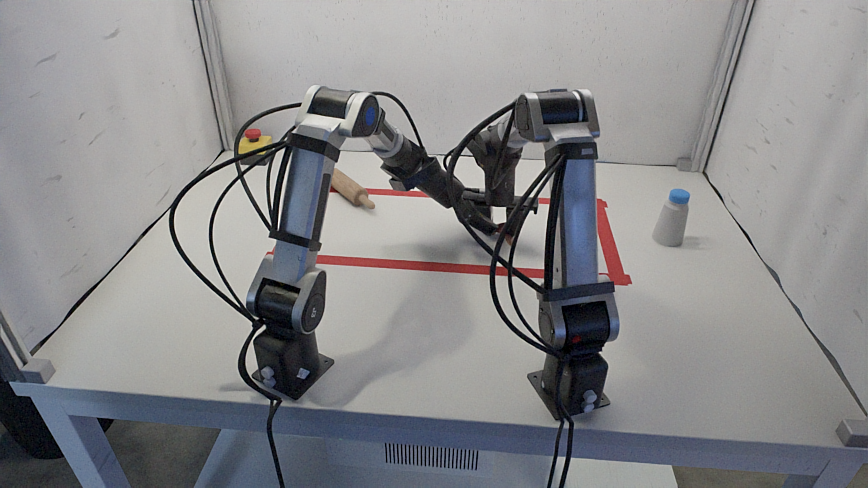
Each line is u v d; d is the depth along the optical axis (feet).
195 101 4.433
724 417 2.597
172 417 2.819
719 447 2.526
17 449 5.878
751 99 3.967
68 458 3.121
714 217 4.097
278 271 2.553
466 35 4.381
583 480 4.781
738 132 4.144
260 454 4.969
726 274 3.519
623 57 4.358
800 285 3.231
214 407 2.691
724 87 4.295
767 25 3.790
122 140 3.578
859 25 2.819
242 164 4.744
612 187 4.468
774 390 2.733
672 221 3.688
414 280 3.445
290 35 4.497
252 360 2.878
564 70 4.449
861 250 2.733
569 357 2.471
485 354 2.927
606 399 2.665
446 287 3.390
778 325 3.126
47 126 2.917
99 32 3.278
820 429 2.540
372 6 4.324
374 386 2.741
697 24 4.174
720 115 4.461
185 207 4.158
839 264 2.882
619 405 2.654
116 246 3.559
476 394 2.705
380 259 3.625
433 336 3.036
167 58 4.021
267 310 2.545
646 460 2.671
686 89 4.449
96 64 3.284
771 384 2.765
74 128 3.121
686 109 4.537
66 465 5.730
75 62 3.104
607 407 2.643
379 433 2.737
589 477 4.805
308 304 2.509
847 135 2.887
